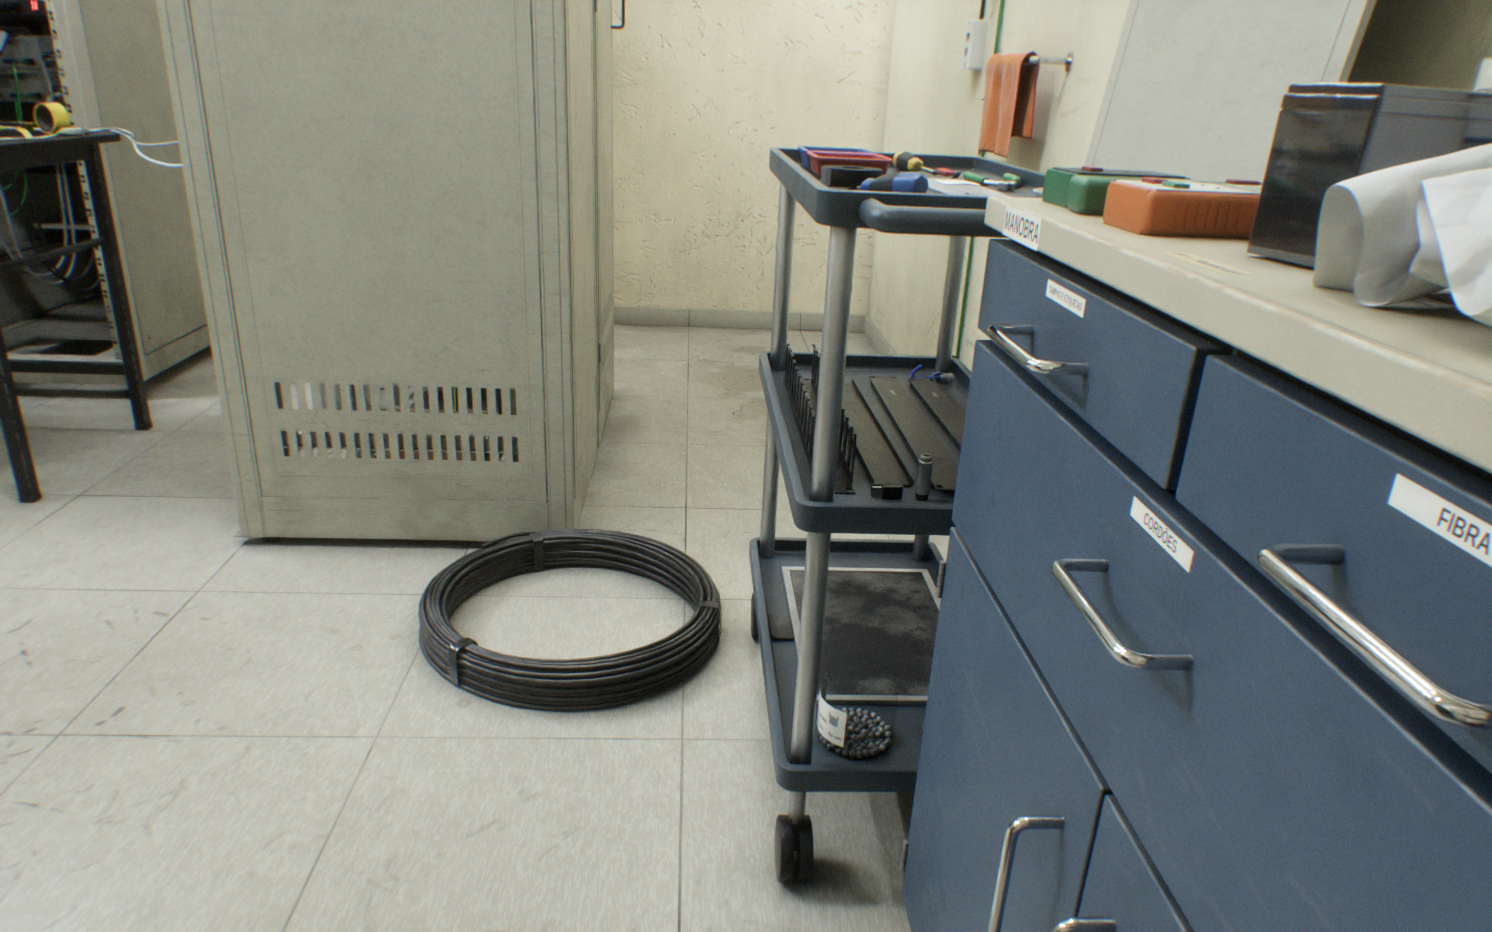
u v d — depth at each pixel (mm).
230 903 1201
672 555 1960
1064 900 674
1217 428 494
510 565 1993
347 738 1503
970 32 2547
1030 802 743
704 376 3430
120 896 1204
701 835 1342
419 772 1438
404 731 1525
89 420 2754
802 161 1492
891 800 1424
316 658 1701
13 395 2159
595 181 2413
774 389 1458
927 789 1049
